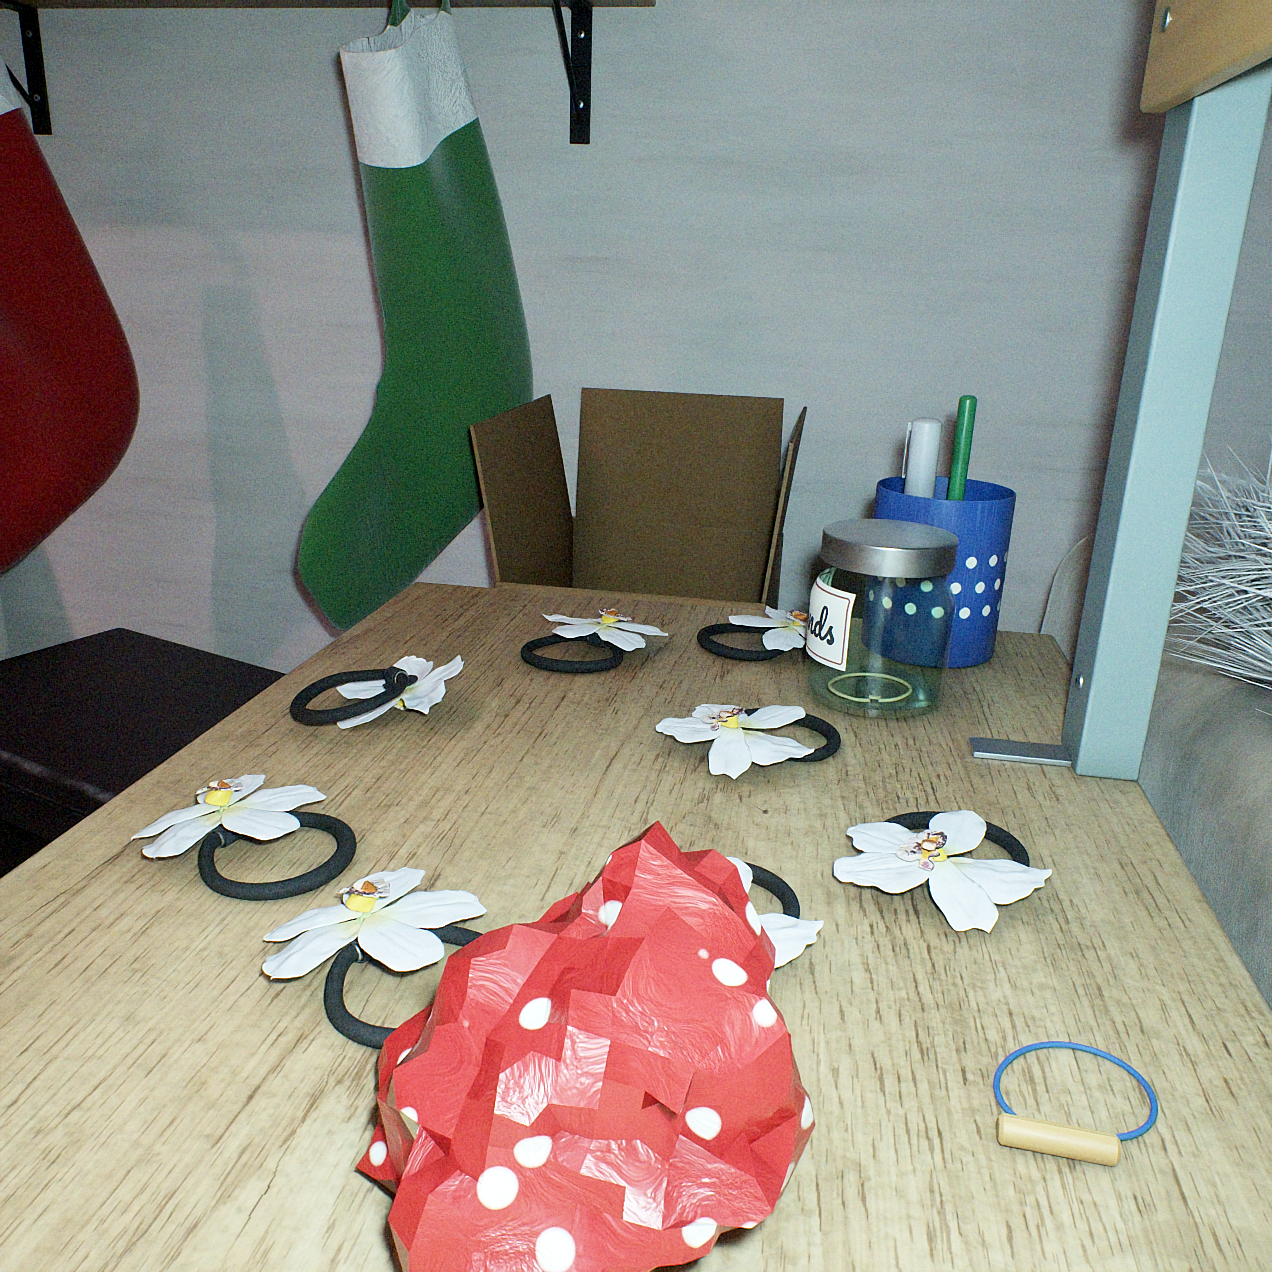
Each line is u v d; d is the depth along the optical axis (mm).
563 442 1176
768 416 1095
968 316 1068
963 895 393
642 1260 226
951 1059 326
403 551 1036
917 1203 275
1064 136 1007
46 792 916
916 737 554
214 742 521
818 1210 272
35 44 1143
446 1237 227
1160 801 556
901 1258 260
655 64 1050
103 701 1056
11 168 978
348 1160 282
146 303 1212
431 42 859
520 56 1068
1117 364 1057
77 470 1117
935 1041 334
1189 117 431
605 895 259
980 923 385
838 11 1009
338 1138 289
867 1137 296
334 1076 311
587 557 1170
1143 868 437
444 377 981
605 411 1123
